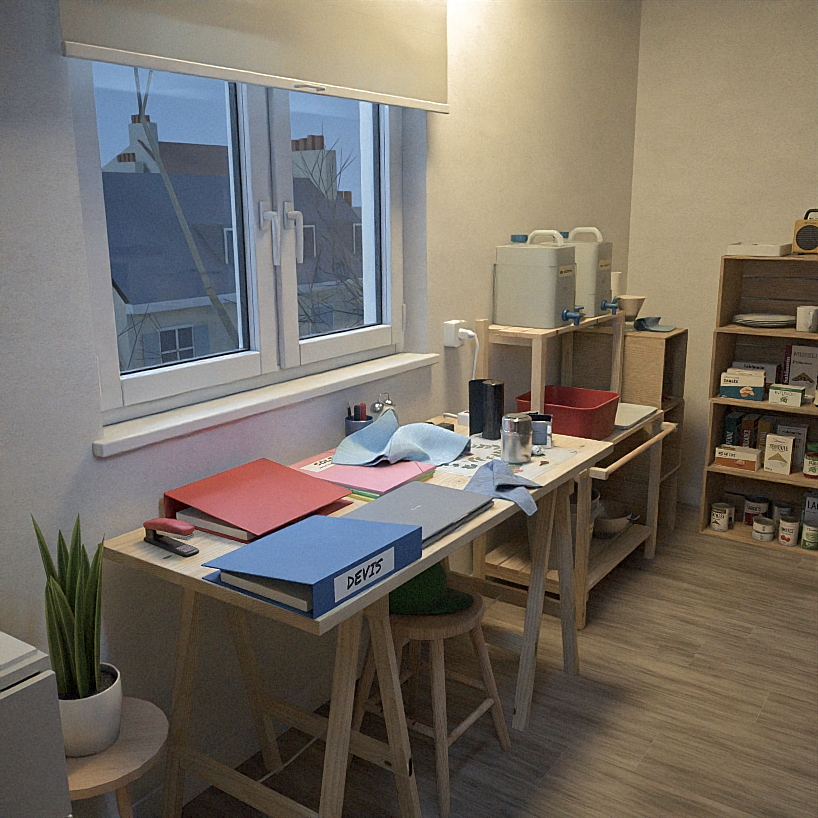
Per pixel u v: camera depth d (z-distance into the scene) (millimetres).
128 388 1850
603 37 3474
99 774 1477
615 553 3165
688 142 3761
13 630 1628
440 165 2620
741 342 3767
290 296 2234
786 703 2453
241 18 1831
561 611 2534
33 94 1523
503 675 2612
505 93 2886
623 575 3306
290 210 2178
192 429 1893
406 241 2653
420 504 1884
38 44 1518
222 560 1578
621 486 3527
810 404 3447
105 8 1563
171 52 1695
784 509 3692
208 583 1558
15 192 1519
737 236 3722
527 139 3056
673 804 2045
